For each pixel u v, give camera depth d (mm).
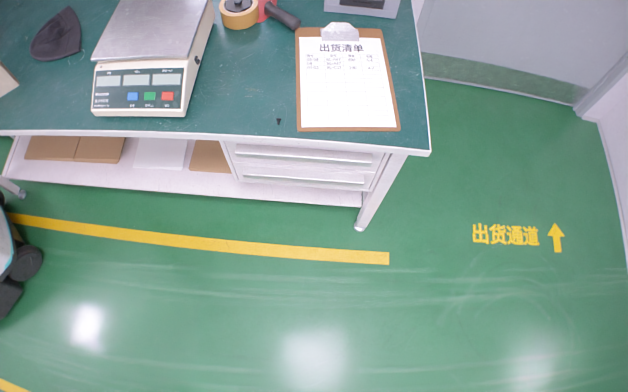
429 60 1631
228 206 1503
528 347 1300
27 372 1195
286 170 988
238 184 1345
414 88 827
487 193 1550
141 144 1384
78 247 1416
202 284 1385
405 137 777
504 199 1542
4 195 1493
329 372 1276
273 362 1286
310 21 900
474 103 1729
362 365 1287
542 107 1748
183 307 1349
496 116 1706
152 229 1459
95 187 1521
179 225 1468
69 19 909
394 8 875
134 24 755
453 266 1429
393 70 845
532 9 1220
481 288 1396
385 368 1282
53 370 1213
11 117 790
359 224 1395
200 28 784
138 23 756
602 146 1677
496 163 1607
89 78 831
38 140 1371
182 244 1440
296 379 1264
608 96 1526
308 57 848
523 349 1298
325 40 869
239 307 1358
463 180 1570
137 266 1400
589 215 1521
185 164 1371
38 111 795
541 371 1259
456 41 1486
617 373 1228
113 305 1336
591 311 1346
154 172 1356
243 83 821
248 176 991
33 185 1517
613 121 1598
